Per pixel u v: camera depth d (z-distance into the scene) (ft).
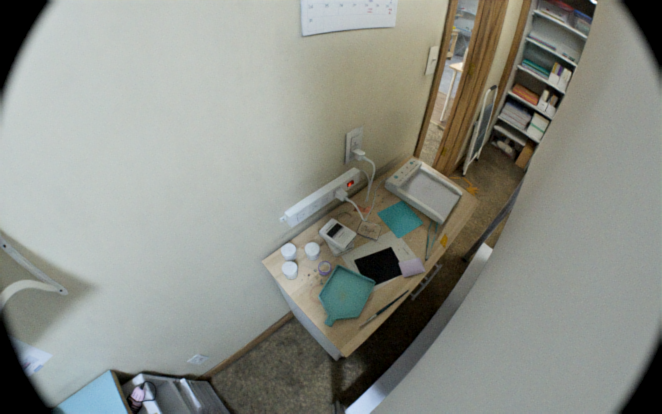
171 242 1.471
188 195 1.390
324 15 1.236
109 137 0.810
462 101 5.071
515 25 4.063
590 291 0.320
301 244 2.512
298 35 1.244
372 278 2.277
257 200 1.905
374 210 2.824
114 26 0.529
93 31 0.463
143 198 1.142
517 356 0.450
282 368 3.617
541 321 0.461
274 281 2.952
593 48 0.988
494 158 7.663
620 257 0.260
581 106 1.072
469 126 5.383
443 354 1.057
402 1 1.549
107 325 1.265
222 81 1.122
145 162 1.046
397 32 1.777
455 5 1.956
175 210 1.369
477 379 0.546
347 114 2.050
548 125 5.966
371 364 3.704
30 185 0.509
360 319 2.016
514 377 0.387
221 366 3.373
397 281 2.256
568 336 0.306
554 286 0.513
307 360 3.741
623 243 0.267
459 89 4.936
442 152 6.392
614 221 0.338
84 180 0.787
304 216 2.367
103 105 0.704
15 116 0.316
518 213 1.784
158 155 1.088
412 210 2.834
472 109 4.981
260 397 3.224
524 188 2.197
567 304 0.388
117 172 0.935
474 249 4.633
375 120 2.412
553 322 0.401
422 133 3.394
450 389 0.645
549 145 1.871
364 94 2.035
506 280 1.018
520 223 1.494
